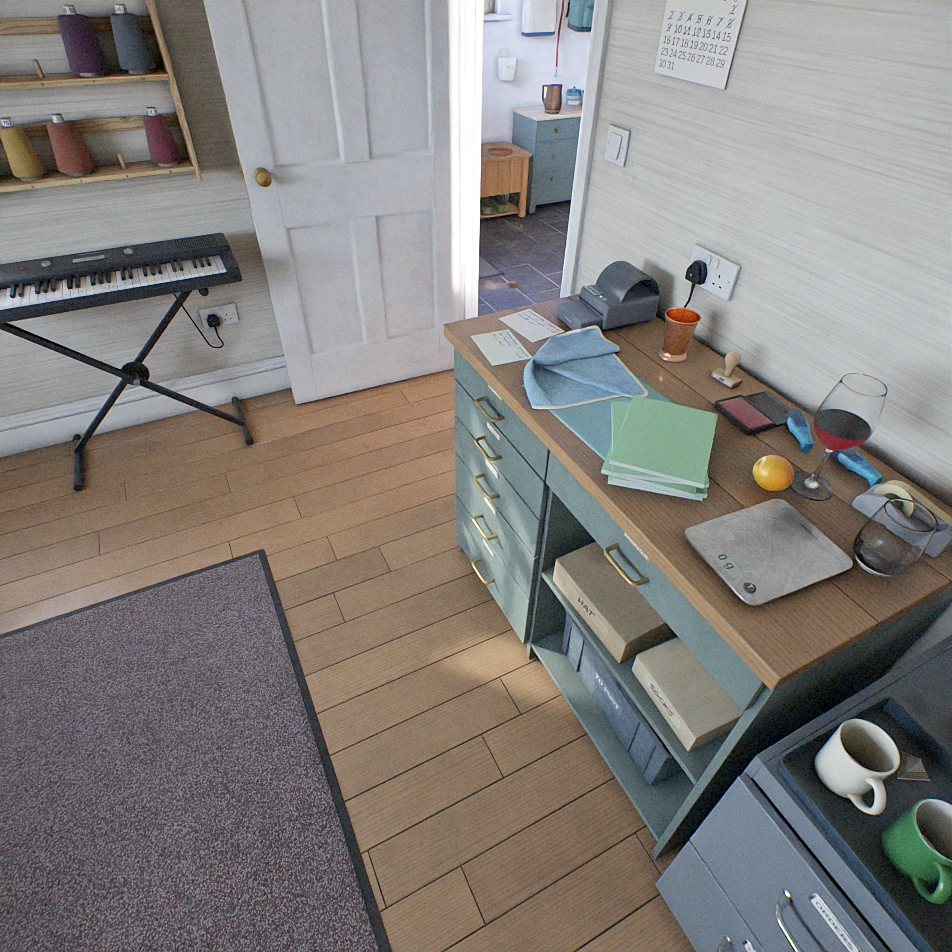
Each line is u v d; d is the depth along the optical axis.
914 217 1.019
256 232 2.282
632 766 1.517
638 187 1.577
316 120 2.129
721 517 1.026
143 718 1.677
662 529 1.028
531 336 1.512
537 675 1.801
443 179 2.437
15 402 2.413
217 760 1.596
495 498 1.641
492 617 1.952
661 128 1.451
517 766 1.603
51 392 2.451
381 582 2.050
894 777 0.908
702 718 1.198
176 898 1.367
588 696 1.655
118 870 1.406
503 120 4.623
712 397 1.328
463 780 1.574
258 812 1.503
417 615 1.953
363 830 1.482
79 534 2.189
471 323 1.562
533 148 4.499
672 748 1.218
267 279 2.394
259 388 2.842
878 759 0.877
